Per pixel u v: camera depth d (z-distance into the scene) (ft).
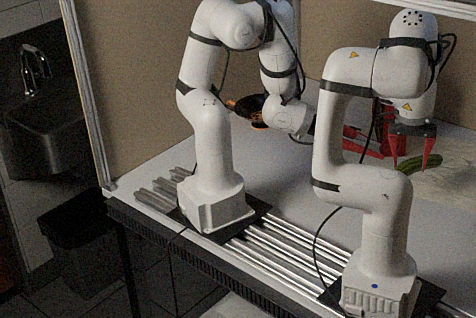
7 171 7.969
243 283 4.599
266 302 4.501
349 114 6.447
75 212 8.820
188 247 4.951
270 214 5.045
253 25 4.326
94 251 8.469
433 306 4.173
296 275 4.478
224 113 4.576
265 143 6.095
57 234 8.146
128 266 6.053
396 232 3.831
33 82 7.602
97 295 8.829
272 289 4.534
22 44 7.316
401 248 3.923
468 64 5.823
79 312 8.597
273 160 5.849
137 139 5.788
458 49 5.825
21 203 8.300
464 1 2.756
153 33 5.526
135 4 5.290
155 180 5.519
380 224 3.814
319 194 3.879
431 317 4.244
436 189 5.355
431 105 4.419
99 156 5.443
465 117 6.071
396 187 3.704
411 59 3.578
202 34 4.663
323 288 4.361
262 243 4.821
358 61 3.651
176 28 5.700
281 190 5.466
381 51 3.659
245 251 4.708
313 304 4.385
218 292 8.732
